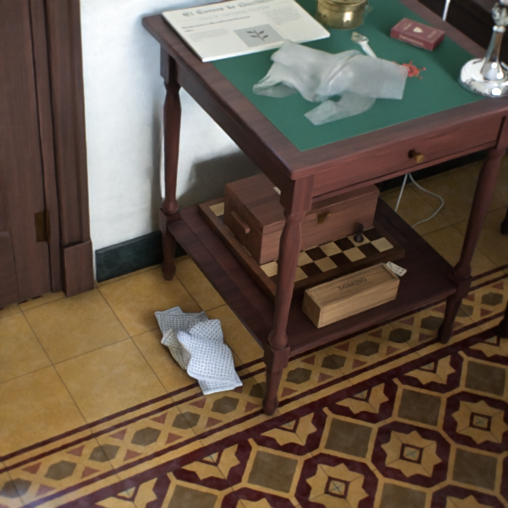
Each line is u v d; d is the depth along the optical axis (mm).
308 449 2223
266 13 2178
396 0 2281
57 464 2147
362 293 2229
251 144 1972
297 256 1976
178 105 2254
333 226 2383
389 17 2219
